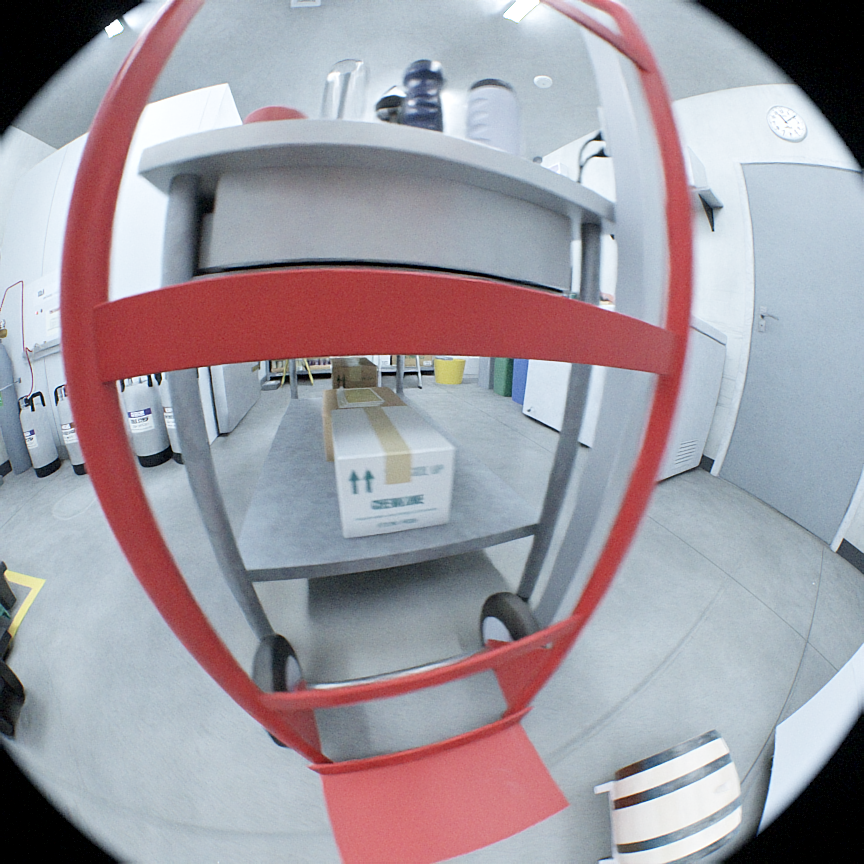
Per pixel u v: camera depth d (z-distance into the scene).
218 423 1.609
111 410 0.076
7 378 0.634
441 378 3.307
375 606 0.650
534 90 1.147
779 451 0.865
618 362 0.138
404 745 0.343
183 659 0.408
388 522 0.554
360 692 0.184
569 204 0.314
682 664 0.398
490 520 0.614
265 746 0.297
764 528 0.769
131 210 0.821
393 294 0.095
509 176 0.272
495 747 0.331
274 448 0.916
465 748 0.334
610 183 1.584
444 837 0.176
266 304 0.084
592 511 0.451
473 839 0.168
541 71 0.909
